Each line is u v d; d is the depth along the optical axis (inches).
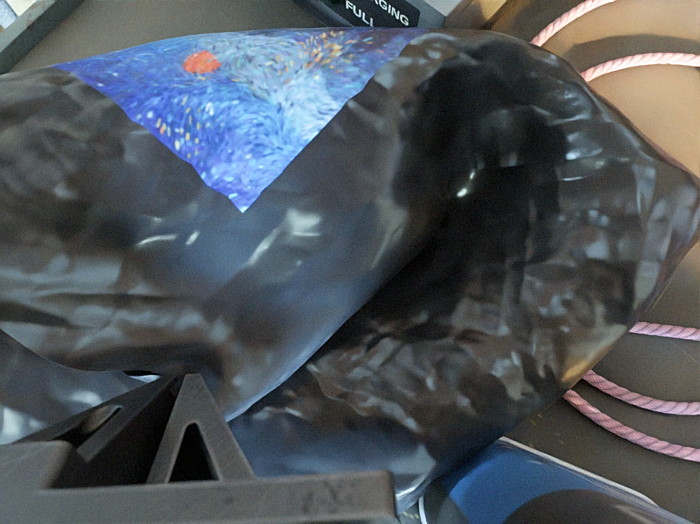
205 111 5.96
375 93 6.11
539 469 5.19
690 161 8.52
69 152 5.77
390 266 6.63
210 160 5.99
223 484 2.87
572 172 6.53
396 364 6.35
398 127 6.24
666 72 8.92
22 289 5.47
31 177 5.64
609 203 6.14
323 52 6.21
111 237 5.85
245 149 6.01
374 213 6.30
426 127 6.55
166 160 5.94
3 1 29.80
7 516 2.85
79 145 5.80
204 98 5.97
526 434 7.53
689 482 7.35
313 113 6.05
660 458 7.43
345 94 6.08
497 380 5.92
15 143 5.72
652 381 7.69
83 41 9.17
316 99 6.05
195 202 6.04
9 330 5.30
